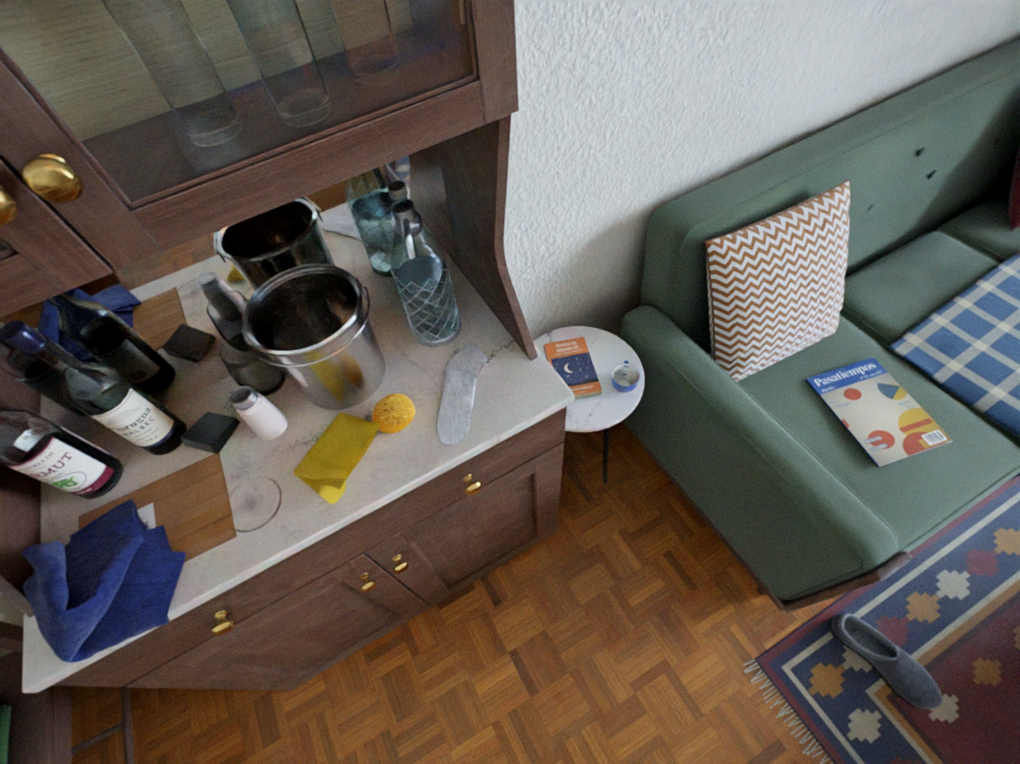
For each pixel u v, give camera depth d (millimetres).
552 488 1157
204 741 1360
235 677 1040
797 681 1293
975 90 1280
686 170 1173
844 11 1043
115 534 729
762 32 975
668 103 991
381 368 864
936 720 1221
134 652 737
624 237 1247
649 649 1373
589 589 1474
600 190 1079
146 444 800
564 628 1423
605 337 1284
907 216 1533
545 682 1355
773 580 1213
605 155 1010
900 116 1236
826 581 1049
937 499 1107
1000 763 1166
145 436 784
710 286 1155
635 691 1323
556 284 1252
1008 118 1415
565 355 1242
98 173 392
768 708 1273
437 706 1350
